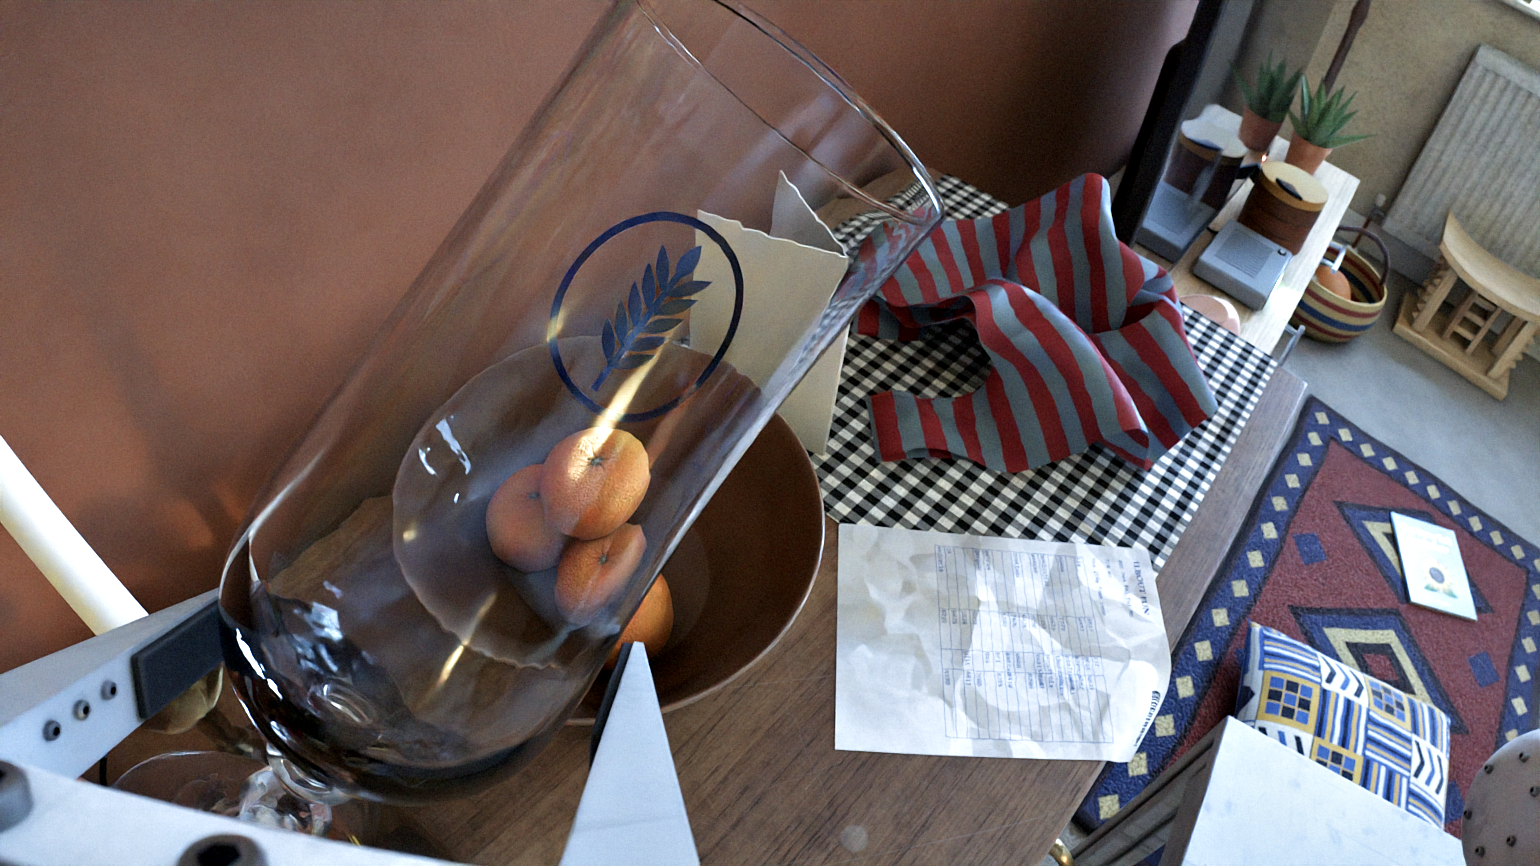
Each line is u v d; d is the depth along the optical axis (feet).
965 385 2.109
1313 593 5.029
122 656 0.364
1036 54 3.234
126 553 1.326
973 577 1.740
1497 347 6.864
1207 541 1.862
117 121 0.969
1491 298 6.253
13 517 0.701
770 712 1.519
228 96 1.084
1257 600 4.952
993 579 1.741
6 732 0.282
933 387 2.093
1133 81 4.456
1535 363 7.149
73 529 0.787
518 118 1.549
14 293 0.963
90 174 0.975
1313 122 5.028
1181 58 2.364
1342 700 4.055
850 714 1.528
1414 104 6.943
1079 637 1.665
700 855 1.338
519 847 1.312
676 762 1.441
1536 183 6.251
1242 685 4.345
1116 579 1.765
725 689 1.541
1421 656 4.759
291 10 1.086
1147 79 4.655
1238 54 2.682
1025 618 1.685
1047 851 1.386
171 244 1.133
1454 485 5.847
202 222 1.157
